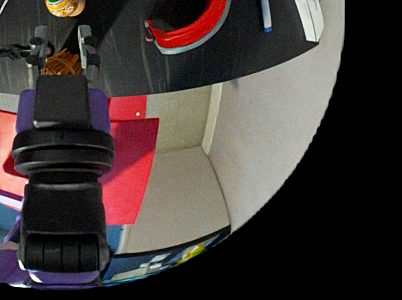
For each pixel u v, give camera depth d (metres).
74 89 0.119
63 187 0.082
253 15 0.245
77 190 0.080
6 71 0.373
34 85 0.167
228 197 0.358
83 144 0.096
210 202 0.421
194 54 0.280
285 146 0.178
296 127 0.166
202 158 0.829
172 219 0.432
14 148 0.105
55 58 0.296
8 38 0.373
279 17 0.221
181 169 0.812
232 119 0.661
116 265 0.253
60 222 0.066
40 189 0.081
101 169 0.101
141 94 0.303
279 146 0.215
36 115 0.103
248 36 0.247
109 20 0.322
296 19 0.200
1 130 0.423
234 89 0.710
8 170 0.420
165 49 0.242
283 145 0.193
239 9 0.255
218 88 0.893
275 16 0.225
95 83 0.168
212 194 0.473
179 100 1.064
